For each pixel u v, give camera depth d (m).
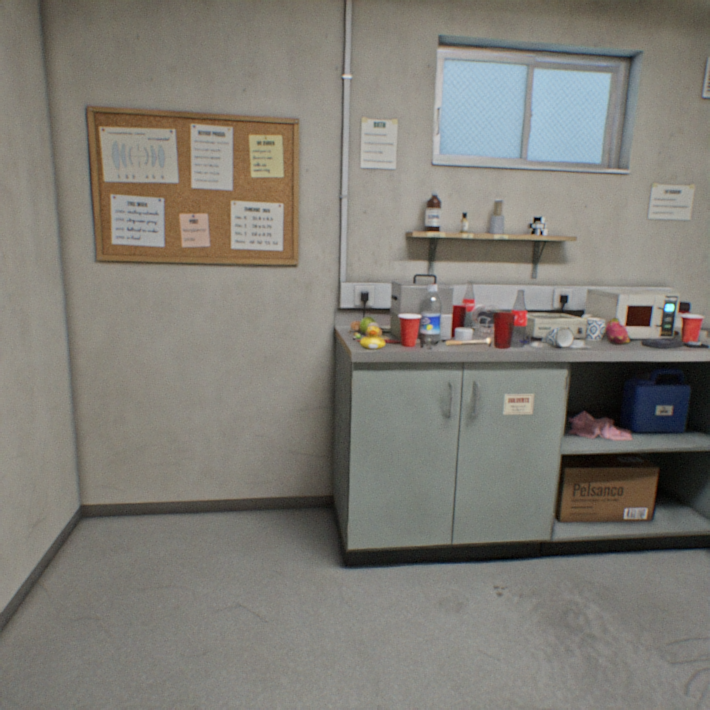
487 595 1.991
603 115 2.555
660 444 2.237
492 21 2.280
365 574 2.095
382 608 1.904
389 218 2.382
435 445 2.017
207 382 2.416
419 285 2.048
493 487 2.084
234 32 2.157
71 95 2.124
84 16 2.078
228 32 2.155
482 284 2.499
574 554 2.272
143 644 1.708
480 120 2.451
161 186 2.221
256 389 2.452
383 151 2.319
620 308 2.210
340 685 1.571
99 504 2.457
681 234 2.583
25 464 1.911
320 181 2.313
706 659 1.715
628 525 2.301
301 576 2.071
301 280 2.384
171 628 1.781
